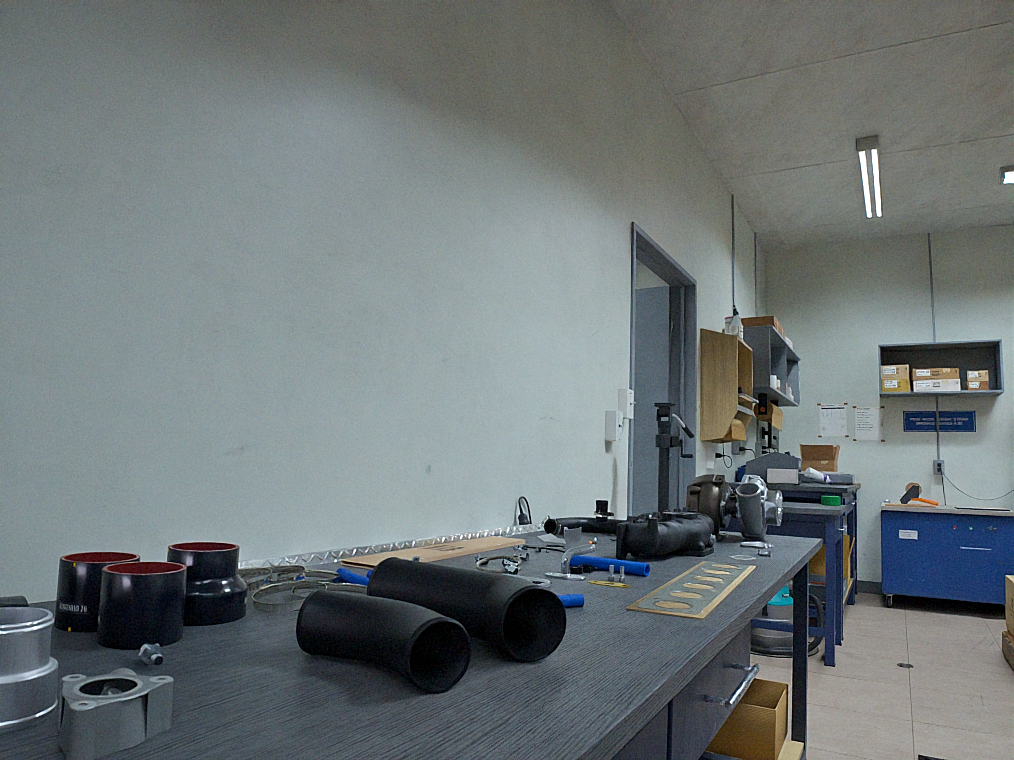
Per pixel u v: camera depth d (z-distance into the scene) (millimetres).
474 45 1874
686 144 3819
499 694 584
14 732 442
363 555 1341
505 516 1948
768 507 1874
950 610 4657
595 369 2554
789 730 2457
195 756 432
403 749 463
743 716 1779
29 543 867
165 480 1045
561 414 2288
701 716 888
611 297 2720
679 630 835
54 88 907
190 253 1094
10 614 499
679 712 799
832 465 4764
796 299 5878
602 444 2593
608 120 2758
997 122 3601
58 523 901
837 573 3743
